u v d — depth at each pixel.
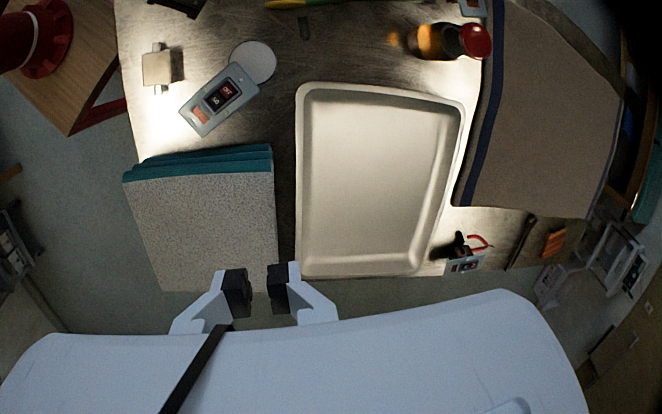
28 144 1.076
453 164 0.361
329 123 0.360
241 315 0.117
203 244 0.382
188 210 0.346
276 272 0.113
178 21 0.259
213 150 0.372
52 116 0.443
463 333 0.058
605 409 0.707
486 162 0.372
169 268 0.412
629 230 0.751
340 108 0.345
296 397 0.055
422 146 0.372
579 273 1.409
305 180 0.403
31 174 1.203
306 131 0.354
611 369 0.802
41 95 0.402
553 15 0.141
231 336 0.075
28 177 1.213
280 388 0.058
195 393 0.060
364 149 0.384
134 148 1.183
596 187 0.348
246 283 0.120
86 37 0.341
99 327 2.214
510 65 0.247
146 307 1.973
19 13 0.189
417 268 0.508
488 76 0.271
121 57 0.283
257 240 0.378
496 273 1.755
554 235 0.460
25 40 0.235
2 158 1.093
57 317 2.153
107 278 1.774
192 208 0.344
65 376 0.066
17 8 0.227
